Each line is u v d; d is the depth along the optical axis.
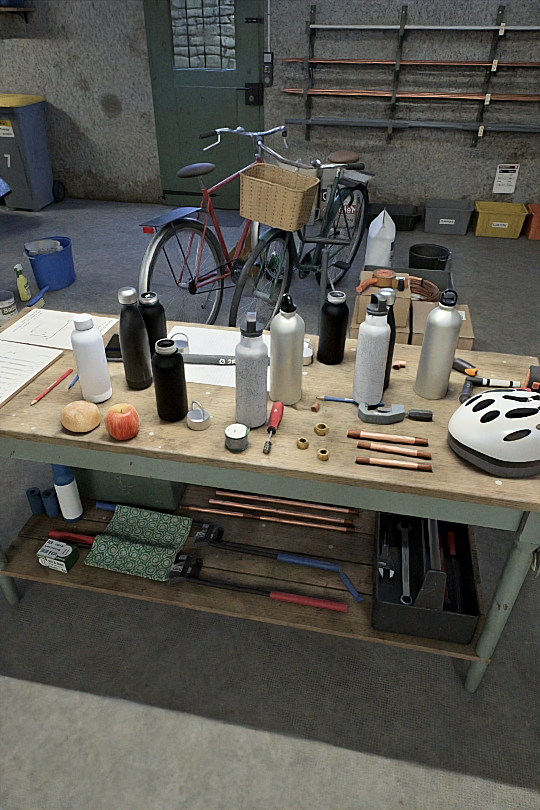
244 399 1.277
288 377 1.352
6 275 4.106
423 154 4.880
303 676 1.663
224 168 5.244
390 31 4.451
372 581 1.721
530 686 1.645
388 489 1.189
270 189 2.606
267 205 2.659
